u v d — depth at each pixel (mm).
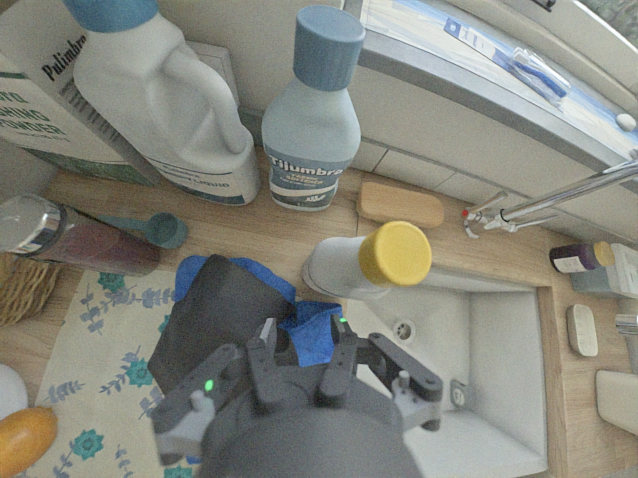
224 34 199
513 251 431
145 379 237
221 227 320
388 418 68
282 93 165
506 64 248
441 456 347
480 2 278
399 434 62
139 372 237
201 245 305
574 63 317
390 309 598
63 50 142
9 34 107
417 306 617
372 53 187
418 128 289
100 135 199
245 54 220
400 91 239
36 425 170
